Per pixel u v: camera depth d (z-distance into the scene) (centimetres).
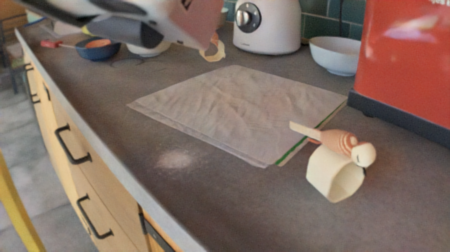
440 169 30.9
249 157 33.0
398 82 35.9
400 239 22.3
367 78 39.2
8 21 400.1
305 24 85.9
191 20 20.8
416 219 24.2
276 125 39.1
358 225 24.2
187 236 24.1
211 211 25.9
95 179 59.4
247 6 65.7
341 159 25.2
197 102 44.7
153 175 30.1
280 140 35.9
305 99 46.8
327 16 80.0
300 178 30.2
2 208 135.8
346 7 74.5
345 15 75.5
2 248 111.9
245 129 38.1
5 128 214.6
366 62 38.6
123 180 33.2
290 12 65.4
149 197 28.1
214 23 24.5
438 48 30.5
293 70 60.6
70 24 15.5
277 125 39.2
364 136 37.8
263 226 24.5
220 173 30.8
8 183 44.9
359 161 23.3
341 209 26.1
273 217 25.4
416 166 31.7
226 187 28.9
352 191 27.6
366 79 39.3
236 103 44.6
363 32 38.1
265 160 32.3
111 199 53.3
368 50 37.8
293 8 65.8
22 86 299.8
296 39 69.5
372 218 24.9
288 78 56.3
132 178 30.3
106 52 62.3
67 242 124.0
